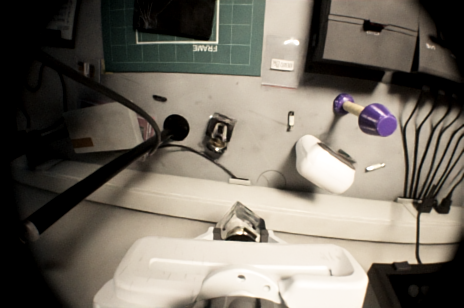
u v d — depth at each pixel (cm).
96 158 51.5
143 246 17.5
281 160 45.7
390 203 44.8
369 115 26.1
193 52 39.2
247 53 38.2
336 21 28.0
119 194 43.4
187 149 47.4
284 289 13.1
